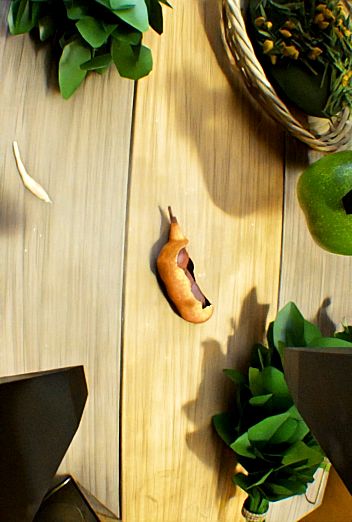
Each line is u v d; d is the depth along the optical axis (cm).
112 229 26.3
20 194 22.5
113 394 27.0
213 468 33.3
